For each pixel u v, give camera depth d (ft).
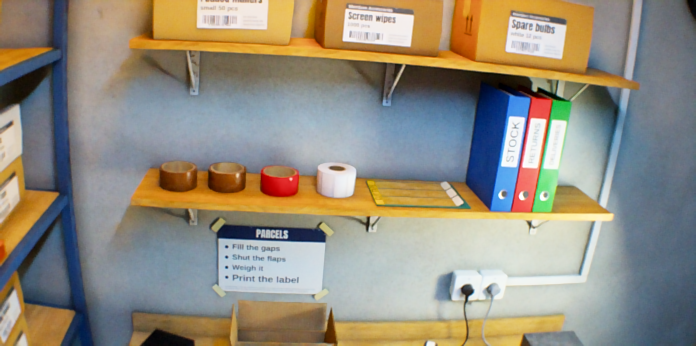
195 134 4.691
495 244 5.408
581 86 5.011
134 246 4.932
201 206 4.128
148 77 4.486
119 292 5.058
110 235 4.868
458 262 5.414
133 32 4.352
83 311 4.886
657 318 6.127
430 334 5.565
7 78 3.124
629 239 5.647
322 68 4.661
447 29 4.690
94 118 4.522
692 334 6.389
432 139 4.981
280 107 4.717
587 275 5.707
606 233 5.571
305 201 4.340
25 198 4.286
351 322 5.431
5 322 3.536
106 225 4.833
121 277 5.012
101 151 4.620
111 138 4.598
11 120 3.822
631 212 5.539
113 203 4.779
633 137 5.260
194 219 4.905
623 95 5.032
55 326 4.569
